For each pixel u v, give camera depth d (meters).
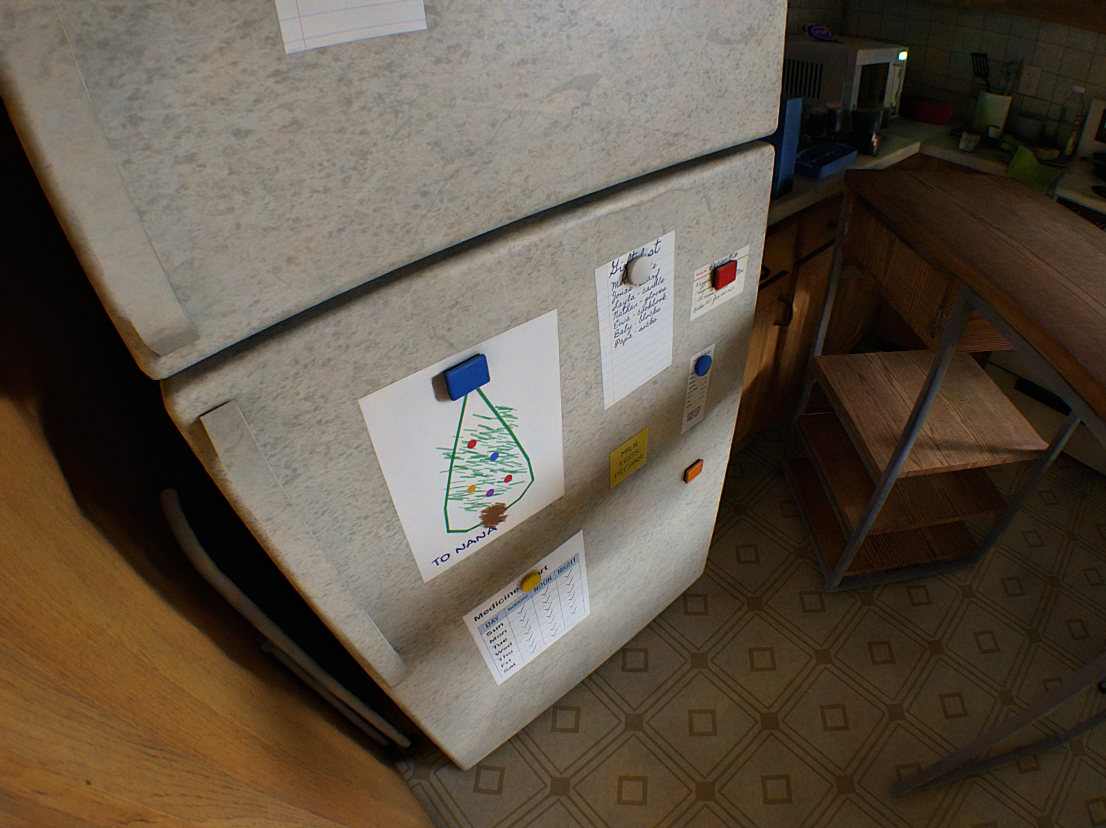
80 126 0.195
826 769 1.018
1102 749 0.879
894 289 0.969
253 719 0.500
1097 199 1.160
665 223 0.592
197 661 0.456
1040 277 0.699
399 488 0.522
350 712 0.955
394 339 0.440
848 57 1.395
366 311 0.413
